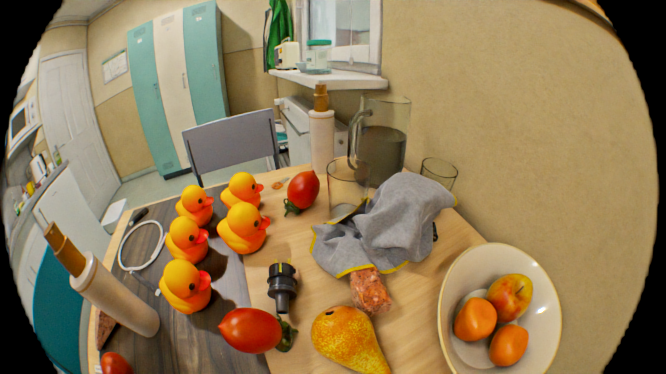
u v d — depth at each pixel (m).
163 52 1.066
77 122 0.801
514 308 0.137
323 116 0.400
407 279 0.261
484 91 0.247
